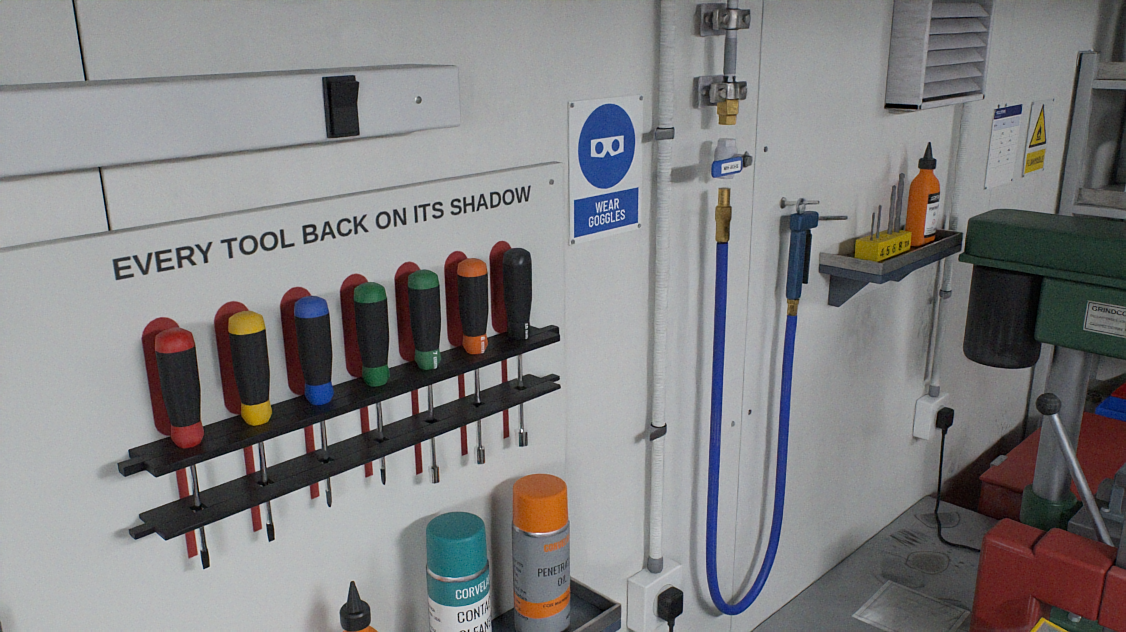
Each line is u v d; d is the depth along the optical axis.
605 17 1.108
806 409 1.662
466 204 0.994
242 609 0.902
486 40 0.991
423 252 0.967
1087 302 1.536
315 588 0.958
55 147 0.649
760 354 1.514
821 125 1.500
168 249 0.779
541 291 1.101
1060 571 1.335
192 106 0.709
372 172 0.925
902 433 1.986
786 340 1.495
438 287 0.940
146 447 0.792
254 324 0.804
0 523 0.730
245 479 0.865
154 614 0.838
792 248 1.453
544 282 1.102
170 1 0.757
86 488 0.772
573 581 1.200
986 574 1.416
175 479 0.826
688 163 1.278
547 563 1.074
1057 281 1.563
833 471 1.790
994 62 1.925
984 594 1.426
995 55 1.921
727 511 1.543
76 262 0.730
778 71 1.384
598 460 1.274
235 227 0.817
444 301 1.000
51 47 0.705
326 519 0.950
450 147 0.987
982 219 1.630
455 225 0.989
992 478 2.061
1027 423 2.539
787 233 1.495
